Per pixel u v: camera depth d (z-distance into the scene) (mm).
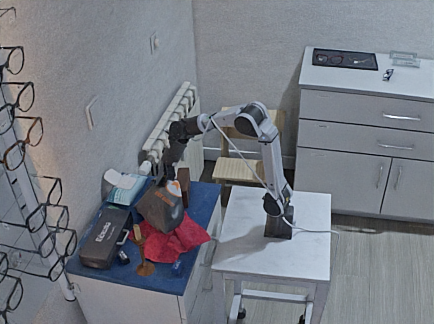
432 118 2123
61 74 1345
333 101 2200
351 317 2115
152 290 1385
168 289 1367
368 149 2312
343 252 2454
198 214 1628
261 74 2711
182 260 1459
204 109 2945
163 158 1499
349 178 2445
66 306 1508
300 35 2512
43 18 1204
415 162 2290
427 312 2096
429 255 2394
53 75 1302
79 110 1483
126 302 1478
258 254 1421
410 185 2381
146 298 1434
